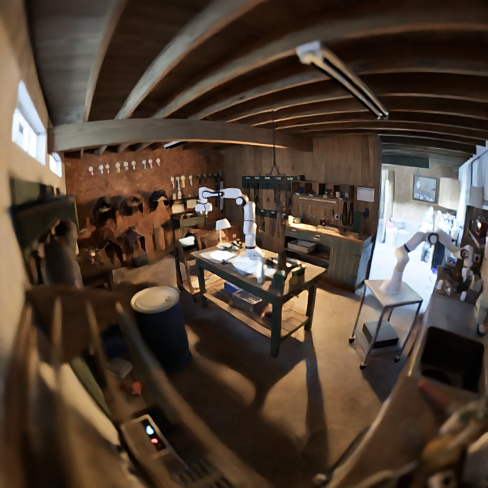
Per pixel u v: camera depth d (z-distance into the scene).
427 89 0.846
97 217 3.804
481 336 0.775
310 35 0.659
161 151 4.431
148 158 4.273
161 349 1.778
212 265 2.469
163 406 0.547
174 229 5.050
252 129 2.694
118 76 1.061
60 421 0.190
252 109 2.038
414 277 3.471
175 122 2.003
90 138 1.477
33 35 0.300
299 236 3.788
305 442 1.144
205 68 1.233
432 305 1.239
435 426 0.429
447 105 0.976
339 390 1.594
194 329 2.579
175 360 1.872
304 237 3.714
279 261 2.150
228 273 2.266
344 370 1.819
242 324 2.685
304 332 2.471
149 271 4.221
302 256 4.427
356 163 3.155
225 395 1.653
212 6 0.521
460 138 1.580
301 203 4.159
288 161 4.153
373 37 0.661
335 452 1.005
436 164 4.341
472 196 1.733
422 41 0.521
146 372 0.483
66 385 0.543
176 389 1.681
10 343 0.276
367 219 3.259
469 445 0.259
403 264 1.543
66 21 0.343
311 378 1.790
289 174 4.218
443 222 4.002
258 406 1.532
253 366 2.004
